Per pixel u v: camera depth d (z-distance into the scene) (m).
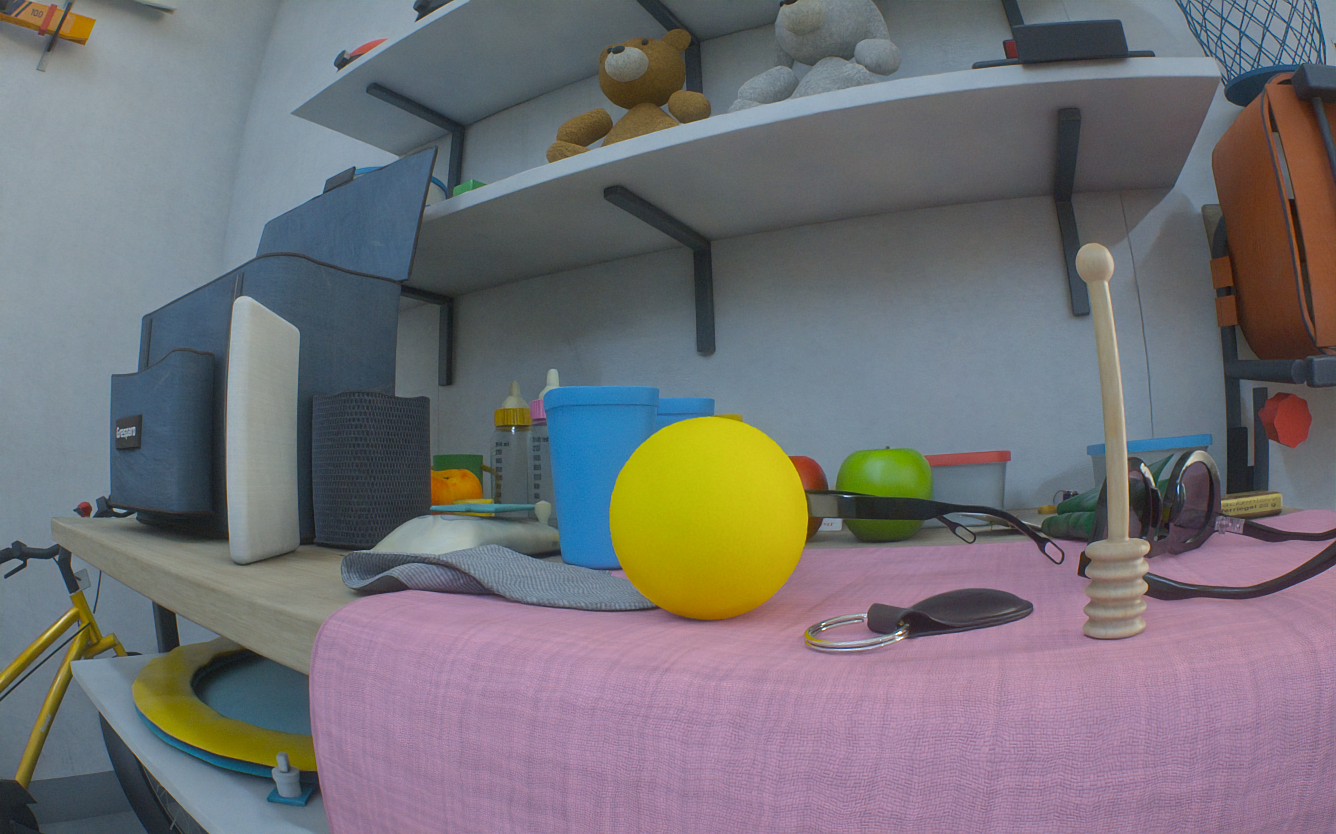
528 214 0.750
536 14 0.808
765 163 0.642
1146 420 0.626
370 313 0.598
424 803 0.190
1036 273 0.692
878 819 0.129
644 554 0.224
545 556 0.478
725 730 0.155
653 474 0.226
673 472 0.223
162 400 0.473
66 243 1.102
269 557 0.408
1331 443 0.501
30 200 0.982
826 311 0.805
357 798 0.206
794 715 0.151
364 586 0.288
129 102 1.218
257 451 0.393
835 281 0.802
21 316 0.992
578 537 0.382
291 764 0.408
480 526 0.425
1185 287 0.606
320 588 0.307
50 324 1.074
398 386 1.135
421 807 0.190
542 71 0.958
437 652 0.206
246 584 0.299
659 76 0.743
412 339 1.125
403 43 0.827
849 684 0.154
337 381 0.556
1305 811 0.081
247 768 0.401
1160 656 0.127
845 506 0.285
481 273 0.962
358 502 0.489
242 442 0.372
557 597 0.270
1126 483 0.163
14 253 0.957
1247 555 0.222
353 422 0.493
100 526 0.533
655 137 0.609
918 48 0.761
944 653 0.170
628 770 0.161
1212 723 0.102
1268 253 0.417
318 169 1.337
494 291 1.043
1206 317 0.593
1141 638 0.149
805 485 0.505
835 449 0.791
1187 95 0.416
